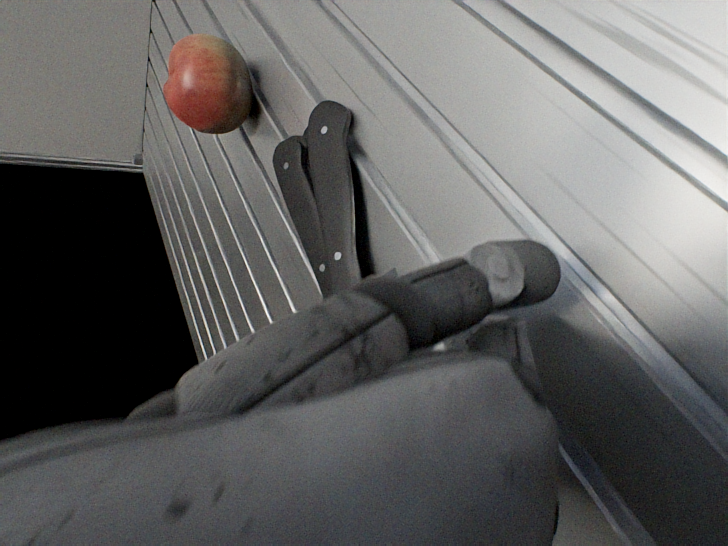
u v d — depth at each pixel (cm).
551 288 10.5
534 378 7.6
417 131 20.5
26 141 71.5
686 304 12.3
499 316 11.8
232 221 45.2
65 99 69.0
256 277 39.9
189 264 61.0
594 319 14.5
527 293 10.1
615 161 13.4
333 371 5.5
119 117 75.6
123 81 70.9
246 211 40.3
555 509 6.5
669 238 12.4
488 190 17.7
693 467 12.5
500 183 18.2
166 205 69.9
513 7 15.7
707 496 12.3
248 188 39.3
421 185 20.7
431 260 21.1
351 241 23.1
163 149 67.4
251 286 41.3
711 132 11.4
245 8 35.7
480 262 9.5
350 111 24.9
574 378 15.3
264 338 5.9
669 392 12.9
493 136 17.0
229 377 5.2
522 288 9.6
